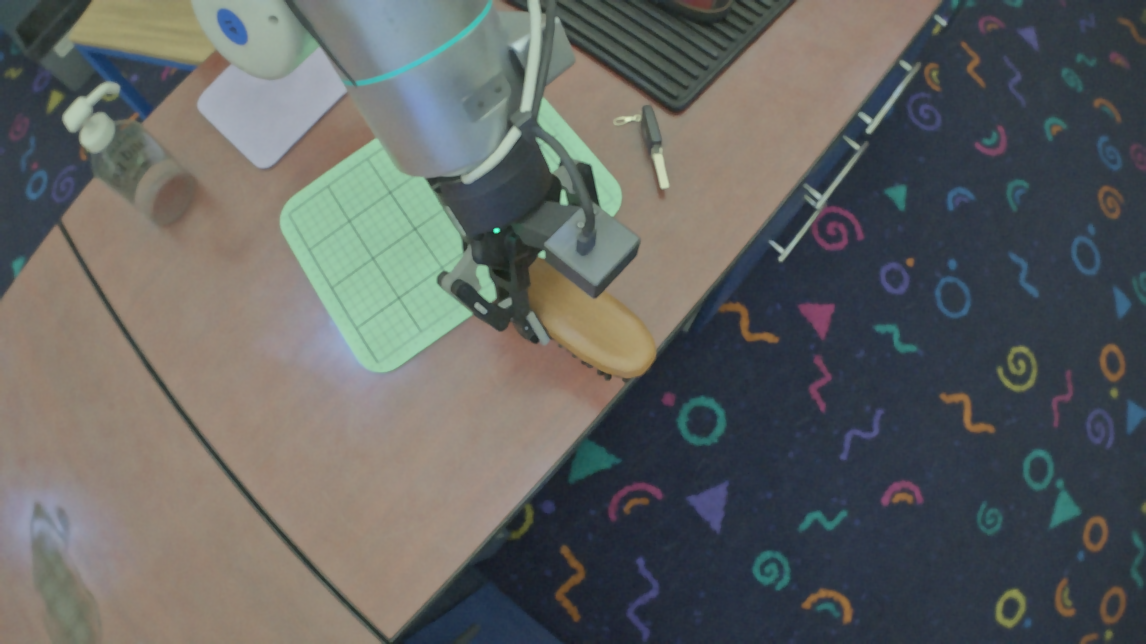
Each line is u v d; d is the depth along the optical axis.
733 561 1.419
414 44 0.332
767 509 1.450
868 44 0.741
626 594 1.402
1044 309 1.574
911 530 1.425
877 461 1.475
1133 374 1.514
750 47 0.736
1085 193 1.677
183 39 0.890
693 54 0.719
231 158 0.703
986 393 1.514
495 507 0.597
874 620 1.366
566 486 1.472
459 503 0.598
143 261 0.669
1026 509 1.424
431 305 0.648
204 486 0.599
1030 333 1.556
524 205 0.434
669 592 1.401
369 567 0.580
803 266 1.612
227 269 0.665
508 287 0.491
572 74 0.725
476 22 0.349
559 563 1.423
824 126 0.706
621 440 1.500
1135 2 1.945
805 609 1.381
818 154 0.696
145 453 0.607
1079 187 1.683
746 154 0.695
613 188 0.681
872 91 0.721
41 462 0.600
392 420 0.620
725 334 1.566
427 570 0.580
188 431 0.615
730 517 1.447
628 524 1.447
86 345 0.641
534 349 0.639
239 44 0.375
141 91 1.805
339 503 0.597
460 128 0.372
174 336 0.644
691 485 1.469
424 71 0.344
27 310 0.654
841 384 1.529
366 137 0.706
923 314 1.575
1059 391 1.509
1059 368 1.527
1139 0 1.952
